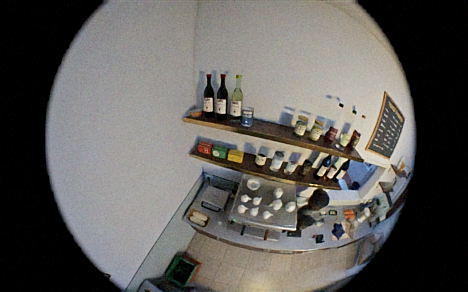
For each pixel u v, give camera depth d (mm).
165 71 531
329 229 756
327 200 656
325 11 212
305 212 806
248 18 463
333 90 516
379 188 531
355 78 383
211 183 1456
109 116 293
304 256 976
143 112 478
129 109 391
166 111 643
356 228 538
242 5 406
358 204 823
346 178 2386
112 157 332
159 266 525
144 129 509
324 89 543
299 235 802
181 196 983
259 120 810
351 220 700
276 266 948
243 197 830
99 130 253
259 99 747
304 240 750
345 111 535
